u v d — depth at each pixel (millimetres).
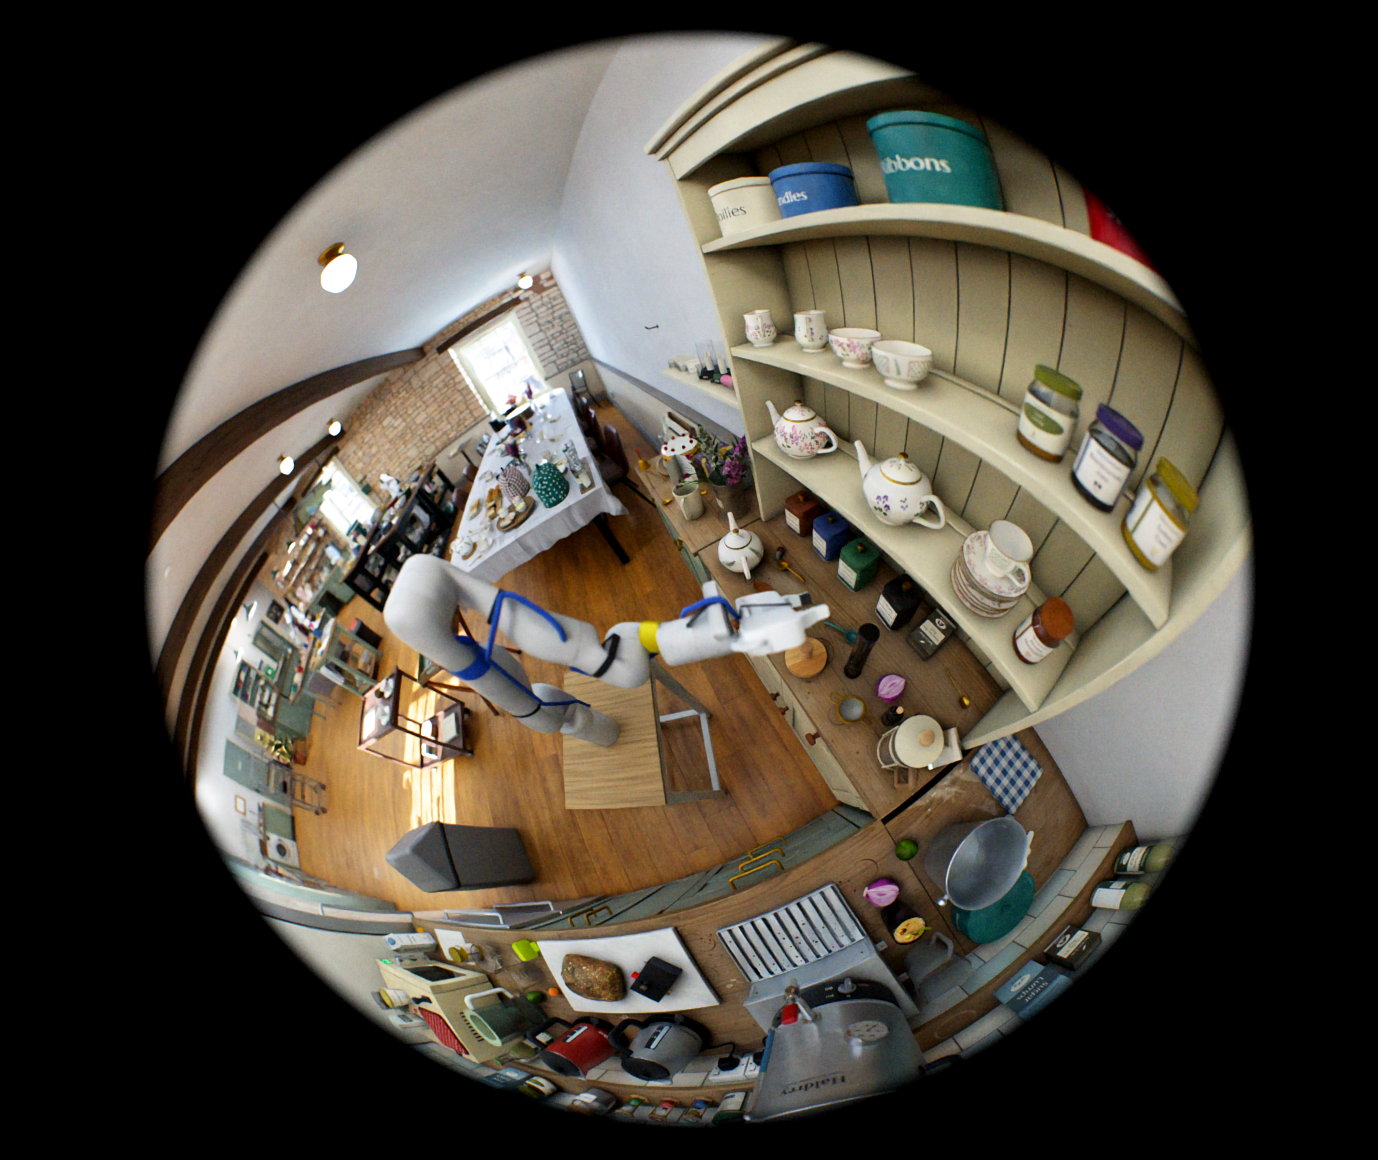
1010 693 497
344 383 1396
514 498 1979
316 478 3134
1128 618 151
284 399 640
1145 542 91
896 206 125
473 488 2774
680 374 1213
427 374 3573
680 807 1367
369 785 1706
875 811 524
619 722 867
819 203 207
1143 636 100
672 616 2093
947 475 518
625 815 1388
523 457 2729
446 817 1475
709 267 482
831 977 227
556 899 1085
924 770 539
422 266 951
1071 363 151
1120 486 115
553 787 1553
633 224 846
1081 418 183
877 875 425
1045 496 202
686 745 1569
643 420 3352
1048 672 305
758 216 306
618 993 275
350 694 2661
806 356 505
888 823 496
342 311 622
